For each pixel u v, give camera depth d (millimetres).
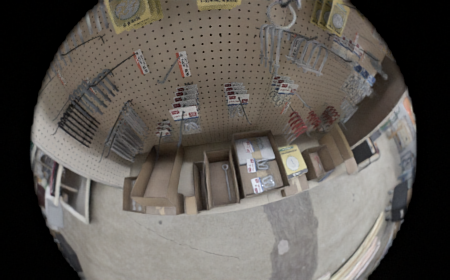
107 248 360
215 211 518
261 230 553
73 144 191
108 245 382
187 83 314
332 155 561
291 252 451
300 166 530
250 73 327
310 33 162
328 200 589
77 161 210
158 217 586
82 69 102
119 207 582
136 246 454
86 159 269
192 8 120
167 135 439
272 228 553
